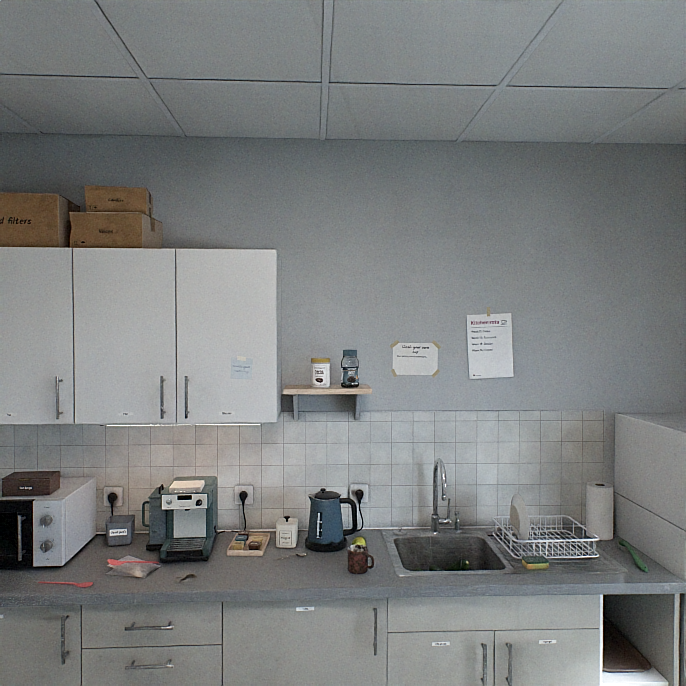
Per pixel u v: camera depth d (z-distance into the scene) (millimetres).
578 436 2792
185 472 2709
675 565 2312
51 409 2355
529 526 2684
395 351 2748
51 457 2678
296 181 2707
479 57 1883
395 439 2751
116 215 2404
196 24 1682
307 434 2731
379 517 2757
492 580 2203
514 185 2755
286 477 2731
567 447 2791
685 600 2255
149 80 2058
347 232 2724
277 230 2709
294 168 2705
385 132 2604
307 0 1558
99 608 2136
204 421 2385
